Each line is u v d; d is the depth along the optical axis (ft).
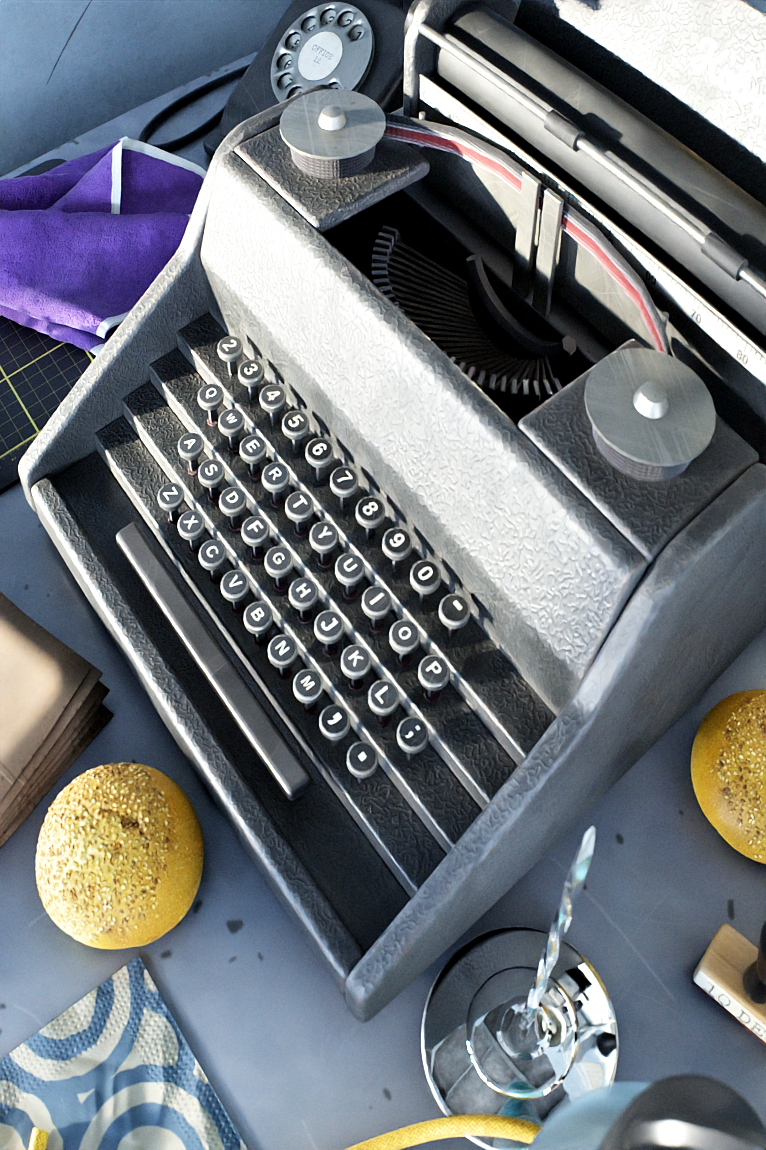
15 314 2.088
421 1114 1.331
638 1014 1.402
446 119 1.622
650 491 1.261
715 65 1.443
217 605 1.589
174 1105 1.327
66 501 1.717
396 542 1.475
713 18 1.429
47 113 2.842
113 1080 1.341
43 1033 1.370
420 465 1.426
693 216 1.346
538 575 1.309
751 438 1.383
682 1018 1.397
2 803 1.495
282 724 1.524
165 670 1.545
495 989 1.368
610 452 1.271
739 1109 0.681
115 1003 1.398
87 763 1.595
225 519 1.637
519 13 1.673
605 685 1.254
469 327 1.601
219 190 1.636
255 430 1.660
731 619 1.483
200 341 1.761
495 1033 1.332
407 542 1.475
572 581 1.270
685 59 1.476
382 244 1.568
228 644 1.595
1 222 2.046
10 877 1.492
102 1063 1.353
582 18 1.589
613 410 1.265
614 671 1.245
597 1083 1.322
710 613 1.380
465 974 1.397
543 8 1.638
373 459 1.509
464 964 1.408
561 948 1.423
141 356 1.754
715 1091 0.688
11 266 2.053
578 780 1.375
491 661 1.437
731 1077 1.351
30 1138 1.293
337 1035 1.387
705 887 1.500
